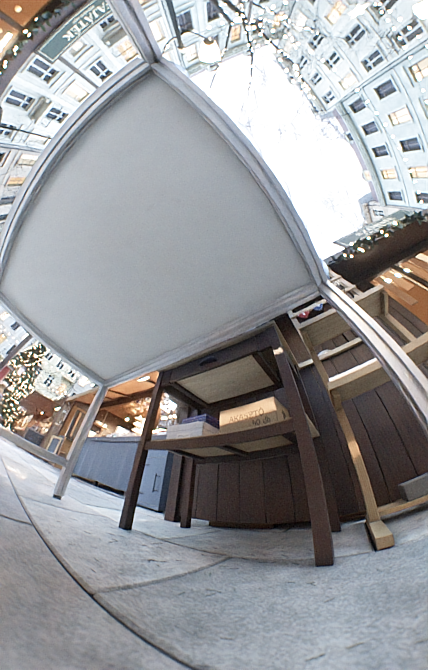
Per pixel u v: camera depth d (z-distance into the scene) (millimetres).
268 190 398
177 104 280
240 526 514
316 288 562
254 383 907
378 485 339
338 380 491
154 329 770
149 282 638
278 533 372
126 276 626
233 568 153
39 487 487
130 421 5502
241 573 133
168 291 656
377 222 1646
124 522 359
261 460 714
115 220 503
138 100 264
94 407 900
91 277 632
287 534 343
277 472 624
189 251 563
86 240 542
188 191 449
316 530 177
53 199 442
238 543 308
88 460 2239
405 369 228
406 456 346
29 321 795
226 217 491
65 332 828
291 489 528
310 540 246
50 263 595
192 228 518
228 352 827
